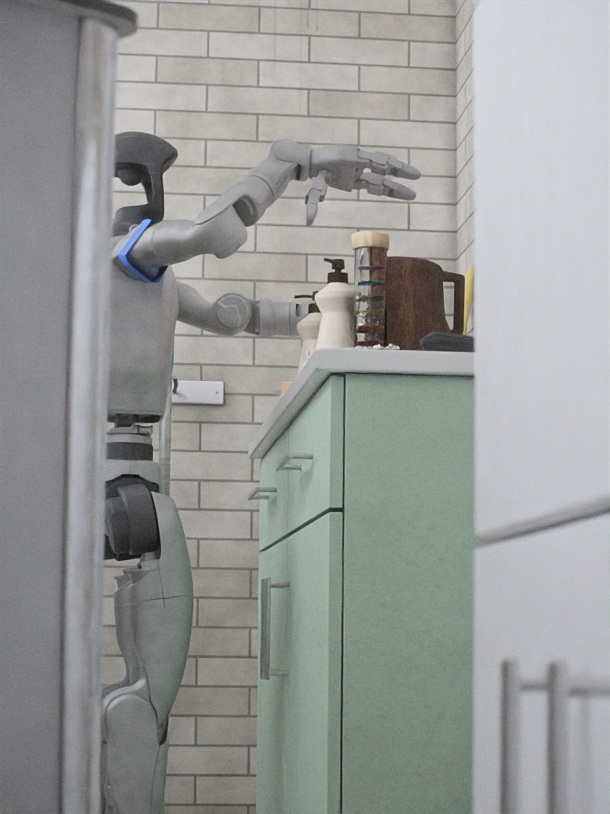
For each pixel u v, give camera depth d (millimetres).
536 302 895
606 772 747
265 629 2864
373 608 2372
